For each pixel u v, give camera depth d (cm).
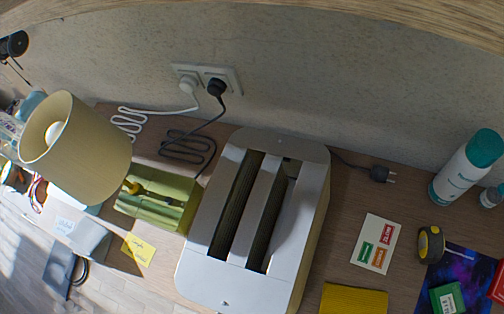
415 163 63.7
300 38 38.1
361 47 37.2
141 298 123.9
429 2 6.9
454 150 54.3
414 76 39.6
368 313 50.6
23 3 7.5
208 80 50.1
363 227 57.0
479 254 55.6
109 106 67.7
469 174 43.7
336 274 54.1
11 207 136.9
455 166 45.7
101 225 54.9
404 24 7.9
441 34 7.9
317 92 49.4
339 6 7.9
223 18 36.5
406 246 56.1
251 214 38.6
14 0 8.2
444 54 34.0
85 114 32.1
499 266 53.7
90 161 34.1
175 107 66.3
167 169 60.8
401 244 56.2
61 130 30.8
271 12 34.3
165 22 38.2
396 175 61.2
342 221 57.6
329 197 56.1
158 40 42.7
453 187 49.7
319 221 48.4
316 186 40.2
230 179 40.3
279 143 42.4
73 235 51.4
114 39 43.2
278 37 38.7
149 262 53.5
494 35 7.1
